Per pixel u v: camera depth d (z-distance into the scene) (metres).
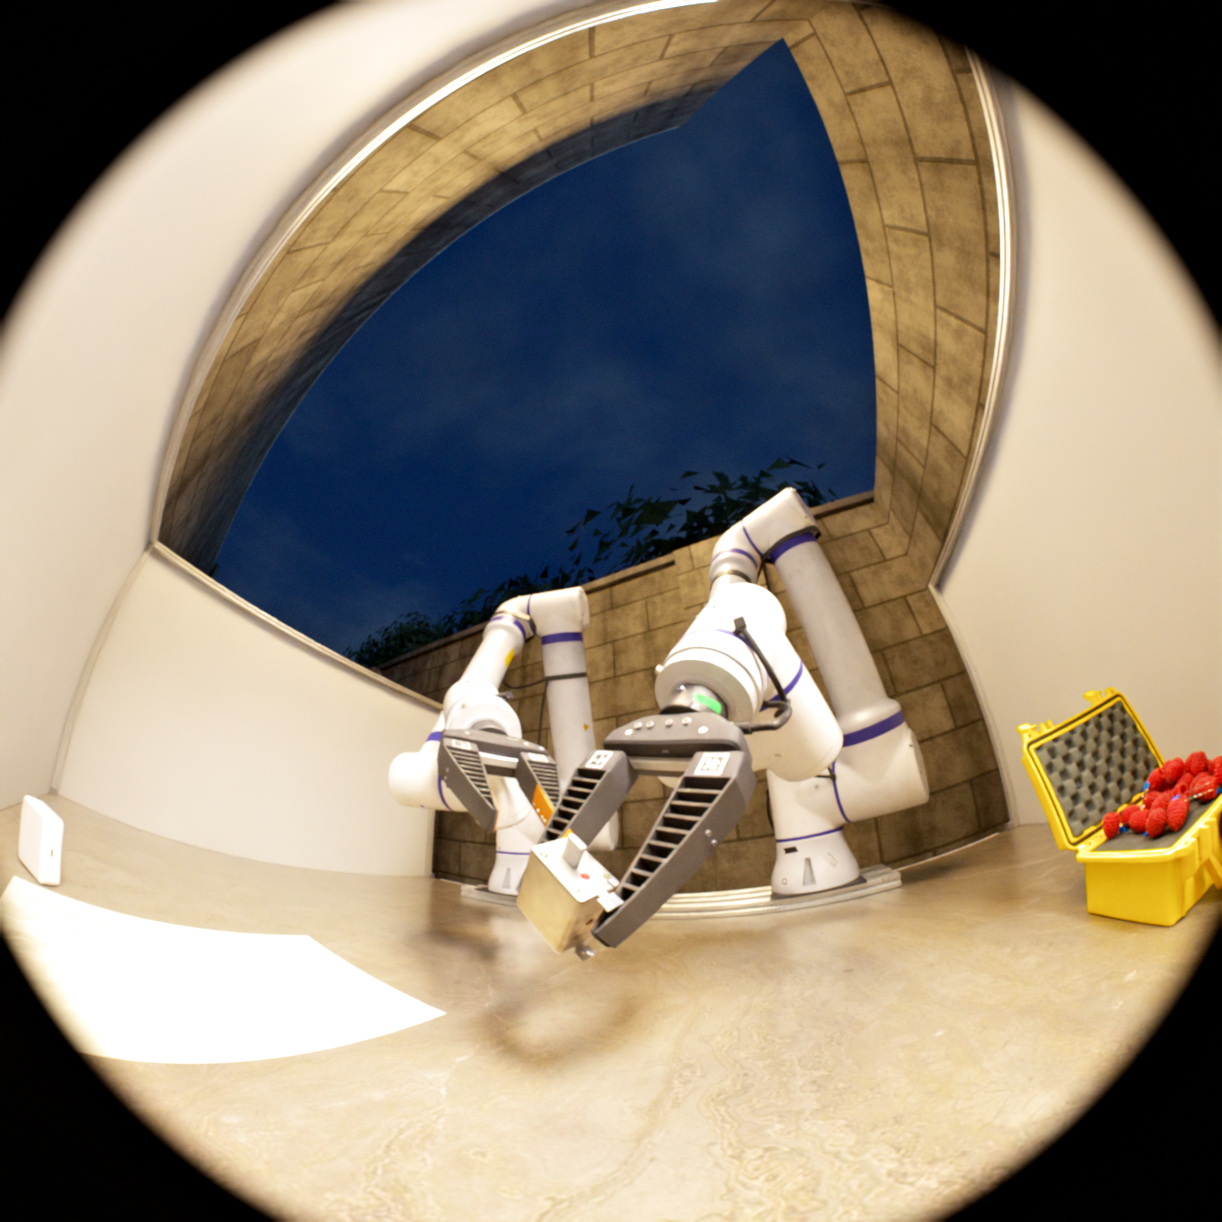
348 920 0.427
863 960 0.253
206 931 0.172
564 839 0.193
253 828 0.641
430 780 0.522
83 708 0.270
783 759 0.372
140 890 0.145
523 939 0.510
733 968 0.335
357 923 0.426
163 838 0.378
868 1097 0.063
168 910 0.155
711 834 0.185
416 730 1.341
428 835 1.207
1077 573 0.287
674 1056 0.164
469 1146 0.058
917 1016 0.118
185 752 0.527
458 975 0.317
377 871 0.957
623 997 0.287
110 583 0.329
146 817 0.361
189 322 0.159
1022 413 0.306
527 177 0.902
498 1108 0.097
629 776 0.279
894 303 0.647
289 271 0.437
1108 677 0.232
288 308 0.614
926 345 0.628
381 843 1.019
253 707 0.762
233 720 0.691
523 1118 0.091
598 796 0.252
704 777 0.211
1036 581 0.402
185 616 0.603
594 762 0.283
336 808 0.918
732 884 1.065
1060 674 0.357
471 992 0.275
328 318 1.021
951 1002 0.111
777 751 0.372
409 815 1.173
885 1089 0.063
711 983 0.301
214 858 0.452
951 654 1.094
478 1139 0.066
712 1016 0.223
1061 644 0.351
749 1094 0.103
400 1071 0.111
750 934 0.461
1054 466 0.279
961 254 0.301
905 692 1.145
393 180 0.381
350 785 0.997
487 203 1.008
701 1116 0.090
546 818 0.276
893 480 1.246
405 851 1.093
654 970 0.365
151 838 0.330
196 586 0.644
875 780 0.547
